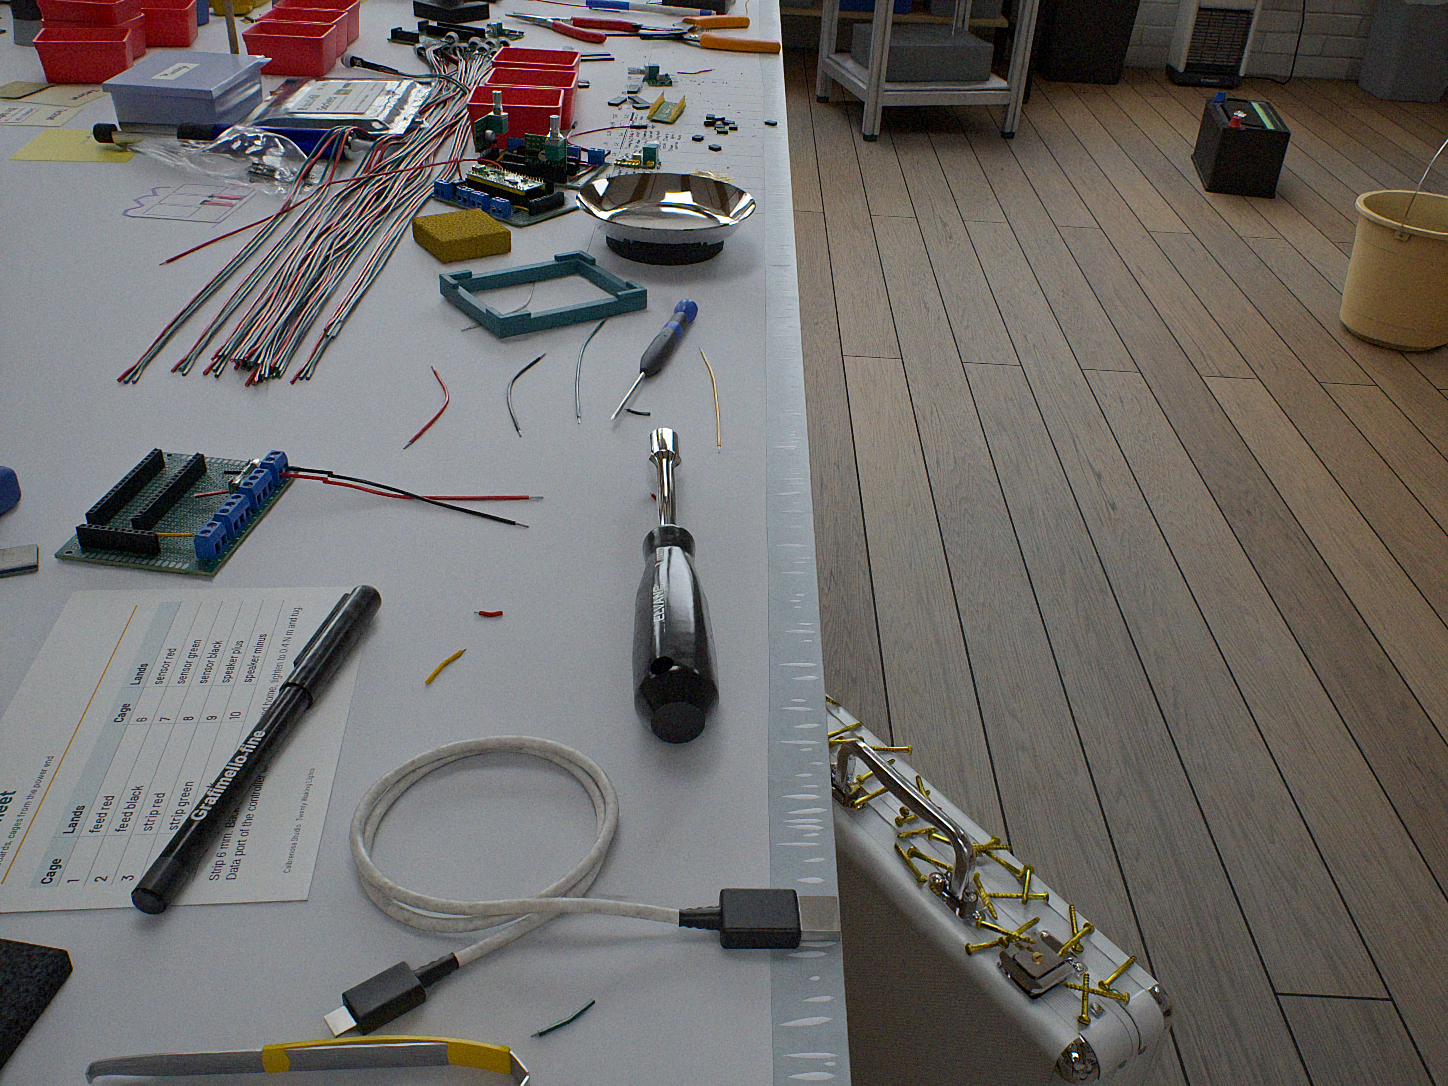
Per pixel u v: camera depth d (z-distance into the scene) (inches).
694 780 15.61
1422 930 52.89
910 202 130.52
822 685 17.27
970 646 67.69
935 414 90.40
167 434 22.10
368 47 47.12
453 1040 12.02
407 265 29.25
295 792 15.05
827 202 129.11
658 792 15.40
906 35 152.15
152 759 15.39
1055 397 93.76
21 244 29.10
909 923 33.78
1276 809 58.48
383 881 13.65
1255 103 144.71
